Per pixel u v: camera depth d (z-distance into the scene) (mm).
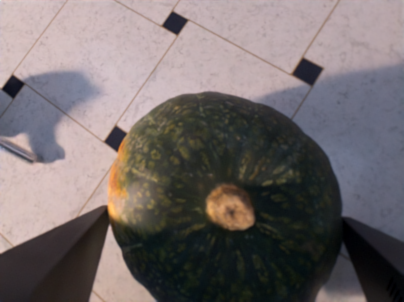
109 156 152
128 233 100
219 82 151
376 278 85
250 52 151
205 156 97
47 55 172
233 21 156
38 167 158
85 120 159
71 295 90
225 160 96
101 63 165
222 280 89
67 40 172
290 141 97
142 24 166
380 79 137
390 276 78
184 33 160
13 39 179
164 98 154
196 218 94
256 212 92
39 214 152
